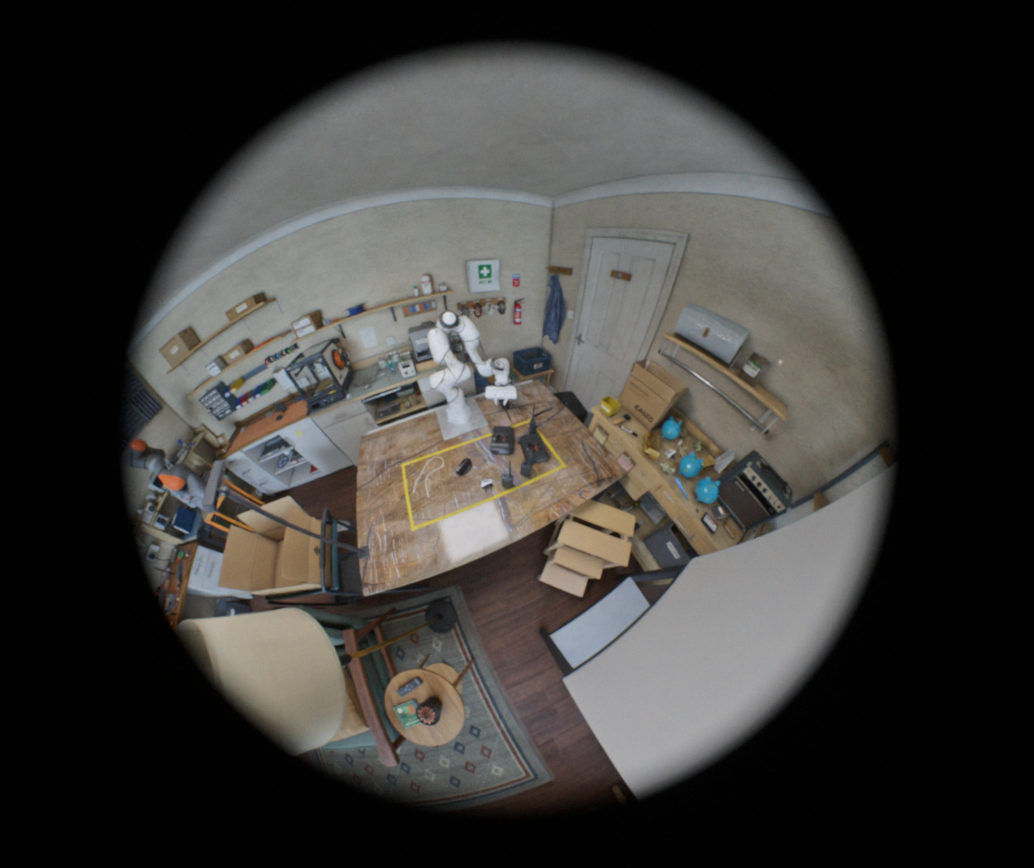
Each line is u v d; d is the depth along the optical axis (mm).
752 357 497
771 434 552
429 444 1171
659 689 165
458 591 1164
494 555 1365
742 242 359
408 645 845
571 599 1114
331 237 791
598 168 555
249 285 611
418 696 411
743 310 522
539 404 1428
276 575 509
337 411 1321
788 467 470
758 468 497
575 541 894
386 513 855
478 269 1446
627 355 1388
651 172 440
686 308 700
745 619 164
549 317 1893
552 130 313
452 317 906
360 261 1041
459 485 984
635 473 1038
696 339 721
